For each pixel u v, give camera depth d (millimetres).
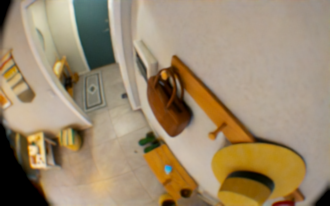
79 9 1239
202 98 334
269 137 179
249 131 231
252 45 183
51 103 634
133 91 1554
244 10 170
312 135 79
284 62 136
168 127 441
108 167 973
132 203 635
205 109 336
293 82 126
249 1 153
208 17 248
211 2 224
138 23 720
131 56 1162
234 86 247
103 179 781
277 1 109
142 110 1909
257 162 174
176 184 802
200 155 517
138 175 1042
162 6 400
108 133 1396
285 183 84
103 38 2039
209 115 327
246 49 197
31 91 333
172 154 1092
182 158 866
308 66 95
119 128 1530
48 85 546
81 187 452
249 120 227
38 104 449
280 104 154
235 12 187
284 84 143
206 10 245
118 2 690
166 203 756
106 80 2192
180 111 409
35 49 291
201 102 344
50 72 551
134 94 1611
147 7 522
